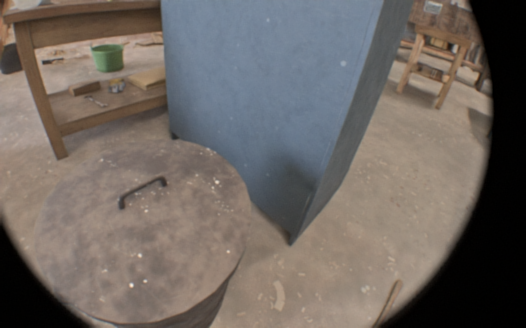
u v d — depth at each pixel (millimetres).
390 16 534
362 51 513
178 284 338
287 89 705
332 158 692
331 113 621
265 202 965
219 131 1059
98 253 355
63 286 303
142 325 294
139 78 1687
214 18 849
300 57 639
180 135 1392
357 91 573
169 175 525
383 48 605
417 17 3675
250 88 823
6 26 3336
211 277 357
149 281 334
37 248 350
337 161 777
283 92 720
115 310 292
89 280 319
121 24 1216
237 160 1023
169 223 419
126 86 1674
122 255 357
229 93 920
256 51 750
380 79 750
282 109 744
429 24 3565
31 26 914
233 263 383
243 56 800
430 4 3444
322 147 675
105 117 1374
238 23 769
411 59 2403
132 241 379
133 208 436
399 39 743
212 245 401
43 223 396
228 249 402
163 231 404
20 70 2370
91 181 492
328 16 545
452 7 3180
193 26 960
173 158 583
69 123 1219
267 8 667
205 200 478
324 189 833
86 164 554
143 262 354
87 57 2857
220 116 1016
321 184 745
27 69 964
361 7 483
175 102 1304
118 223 405
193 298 327
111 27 1185
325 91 614
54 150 1207
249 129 896
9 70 2259
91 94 1523
